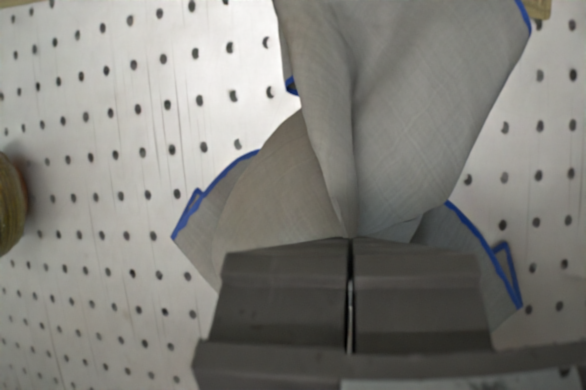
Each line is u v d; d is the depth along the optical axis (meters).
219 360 0.066
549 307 0.249
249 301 0.079
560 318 0.249
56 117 0.311
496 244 0.252
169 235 0.305
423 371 0.060
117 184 0.308
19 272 0.356
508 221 0.247
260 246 0.199
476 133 0.181
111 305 0.332
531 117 0.232
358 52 0.206
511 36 0.167
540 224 0.242
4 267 0.361
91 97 0.300
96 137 0.305
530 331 0.256
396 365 0.061
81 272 0.334
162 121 0.289
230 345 0.068
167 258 0.310
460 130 0.176
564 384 0.052
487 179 0.246
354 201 0.165
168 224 0.304
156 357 0.331
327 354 0.065
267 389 0.065
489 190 0.247
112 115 0.305
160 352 0.329
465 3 0.169
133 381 0.344
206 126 0.283
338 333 0.071
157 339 0.327
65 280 0.341
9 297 0.368
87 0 0.286
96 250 0.325
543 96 0.227
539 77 0.232
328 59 0.183
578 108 0.222
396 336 0.069
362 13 0.210
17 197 0.304
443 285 0.075
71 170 0.317
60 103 0.308
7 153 0.333
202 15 0.269
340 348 0.065
